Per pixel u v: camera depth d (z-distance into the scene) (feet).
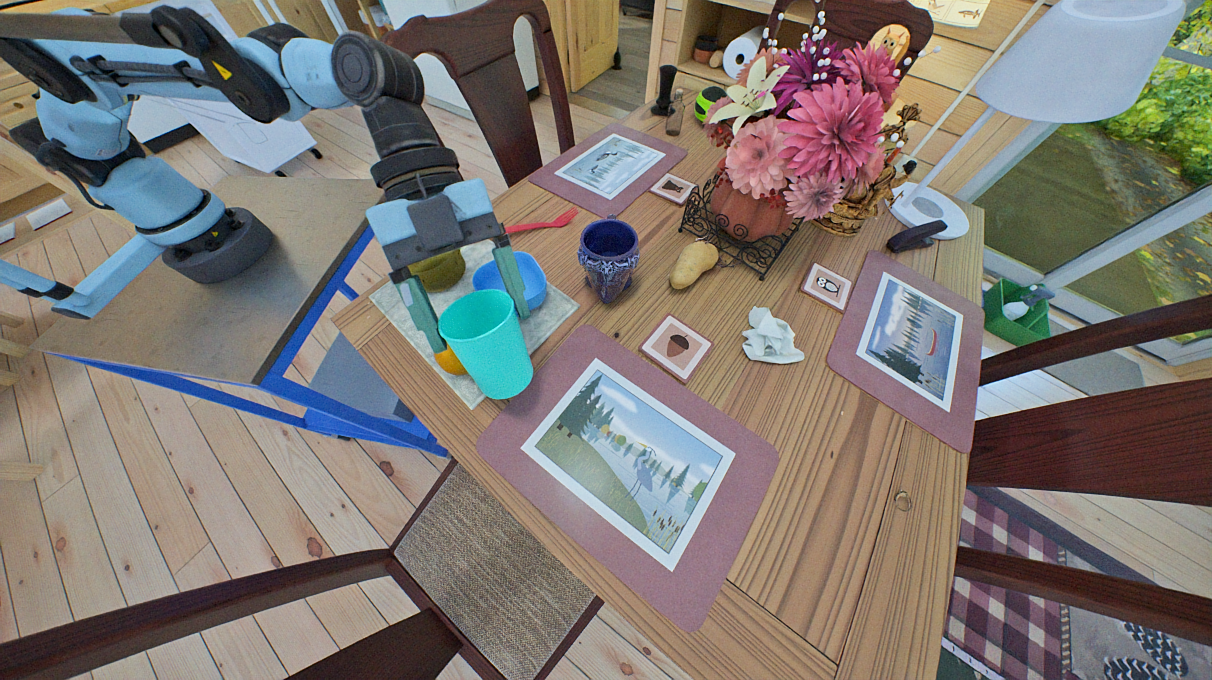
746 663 0.915
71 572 2.739
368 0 8.478
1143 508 3.299
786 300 1.649
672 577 1.023
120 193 1.201
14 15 0.542
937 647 0.926
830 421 1.323
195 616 0.887
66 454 3.310
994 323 4.468
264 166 5.790
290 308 1.530
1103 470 1.021
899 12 2.162
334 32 8.273
